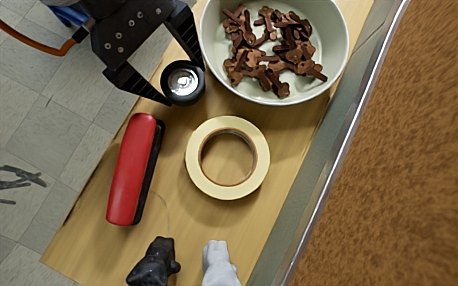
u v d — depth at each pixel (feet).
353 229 0.520
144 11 0.884
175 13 0.981
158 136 1.239
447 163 0.377
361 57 1.181
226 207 1.214
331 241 0.578
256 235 1.196
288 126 1.296
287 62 1.338
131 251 1.166
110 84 4.258
